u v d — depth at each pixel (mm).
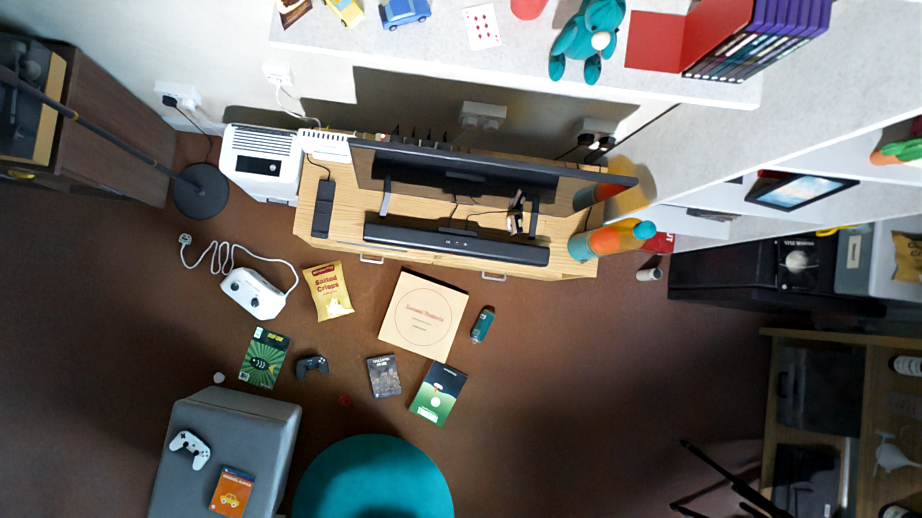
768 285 1549
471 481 1999
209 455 1645
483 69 876
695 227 1631
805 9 701
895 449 1532
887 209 1137
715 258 1735
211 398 1819
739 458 1993
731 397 2007
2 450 2030
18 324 2062
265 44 1261
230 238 2074
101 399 2039
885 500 1544
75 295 2067
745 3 722
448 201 1558
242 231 2075
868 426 1558
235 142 1620
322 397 2028
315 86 1478
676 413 2006
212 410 1688
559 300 2040
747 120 976
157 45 1358
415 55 879
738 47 762
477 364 2029
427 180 1285
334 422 2021
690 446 1935
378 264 2059
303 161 1676
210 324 2052
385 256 1915
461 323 2040
